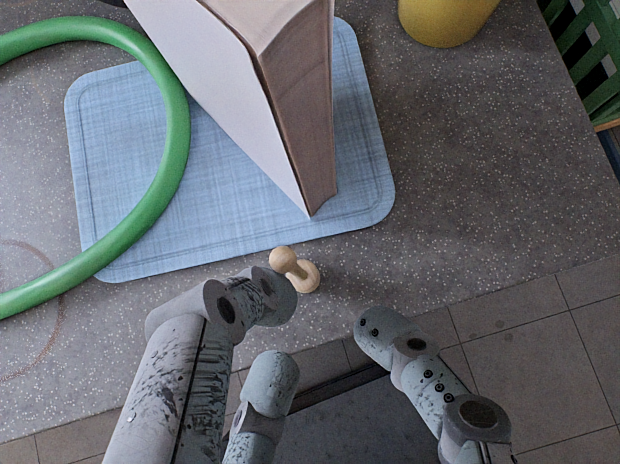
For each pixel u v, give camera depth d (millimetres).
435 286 281
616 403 1090
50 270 304
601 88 373
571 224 280
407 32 306
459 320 1151
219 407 98
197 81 217
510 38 304
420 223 288
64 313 298
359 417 848
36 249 306
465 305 1156
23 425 288
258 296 153
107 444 1173
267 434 191
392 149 298
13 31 318
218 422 95
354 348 1161
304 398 1003
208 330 113
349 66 306
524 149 291
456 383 159
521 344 1129
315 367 1162
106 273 296
